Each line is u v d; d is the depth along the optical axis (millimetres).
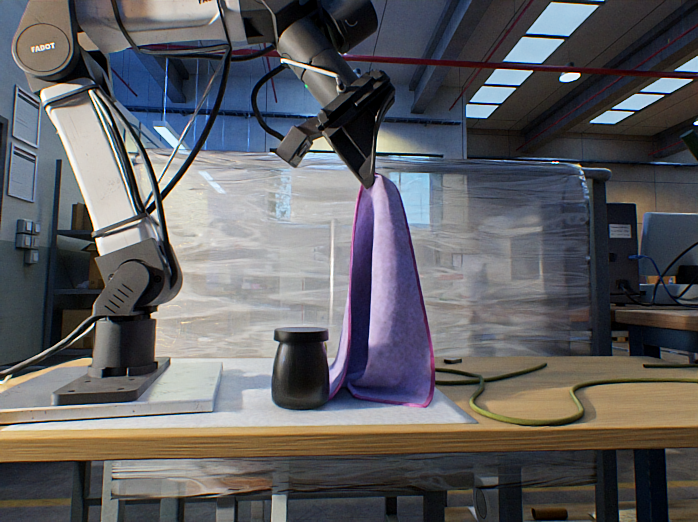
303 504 1803
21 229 2470
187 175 5710
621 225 1104
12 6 2407
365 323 541
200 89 10167
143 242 447
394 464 904
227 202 10004
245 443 336
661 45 8180
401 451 346
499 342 978
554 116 11841
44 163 2711
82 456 326
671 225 1221
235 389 479
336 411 397
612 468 837
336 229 998
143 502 1408
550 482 2034
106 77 516
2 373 434
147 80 10080
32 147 2595
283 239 10042
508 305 1084
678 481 2058
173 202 5157
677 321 739
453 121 10348
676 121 12729
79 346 2779
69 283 3009
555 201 1095
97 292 2761
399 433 347
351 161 510
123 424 353
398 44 8879
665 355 6178
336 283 988
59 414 359
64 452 325
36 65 438
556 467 2208
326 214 1000
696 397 466
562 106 11417
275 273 9625
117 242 444
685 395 475
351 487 861
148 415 377
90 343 2786
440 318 1439
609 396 467
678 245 1230
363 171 511
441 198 10528
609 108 11873
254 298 9878
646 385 524
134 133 445
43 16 443
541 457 2339
